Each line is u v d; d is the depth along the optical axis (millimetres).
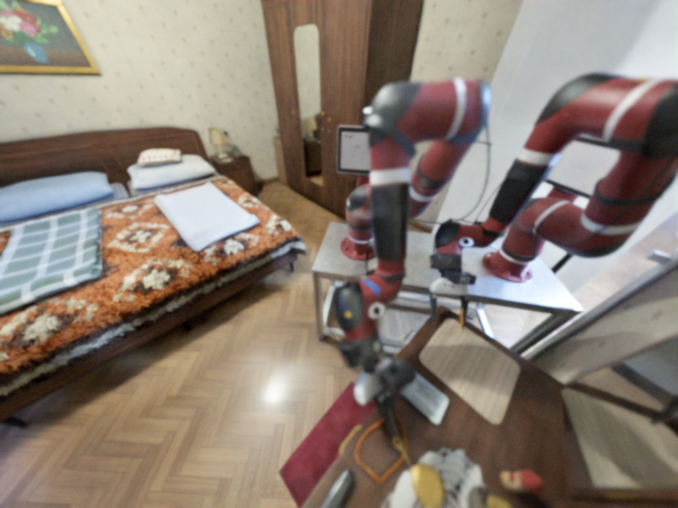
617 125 404
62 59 1665
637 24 953
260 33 2430
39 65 1613
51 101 1734
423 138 426
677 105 348
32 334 921
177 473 950
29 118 1705
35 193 1590
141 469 957
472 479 462
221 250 1363
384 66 1646
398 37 1601
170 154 2081
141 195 1906
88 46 1726
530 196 606
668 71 951
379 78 1670
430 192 637
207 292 1357
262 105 2810
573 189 711
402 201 454
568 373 750
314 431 727
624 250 1302
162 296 1165
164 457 988
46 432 1048
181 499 893
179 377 1246
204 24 2101
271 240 1524
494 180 1596
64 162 1898
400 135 402
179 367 1288
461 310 732
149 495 899
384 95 391
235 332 1467
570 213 661
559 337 939
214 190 1962
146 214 1672
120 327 1094
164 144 2296
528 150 557
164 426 1074
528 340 1020
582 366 709
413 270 978
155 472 951
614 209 499
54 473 943
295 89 2179
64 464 965
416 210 749
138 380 1230
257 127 2901
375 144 426
